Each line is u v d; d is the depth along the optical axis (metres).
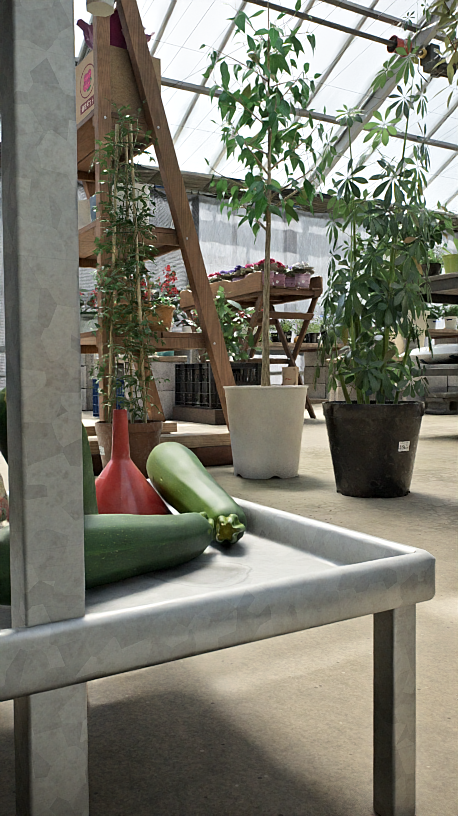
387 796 0.444
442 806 0.460
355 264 1.562
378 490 1.611
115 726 0.570
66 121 0.316
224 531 0.546
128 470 0.636
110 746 0.539
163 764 0.513
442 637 0.756
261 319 4.956
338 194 1.608
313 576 0.392
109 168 1.842
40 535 0.316
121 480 0.629
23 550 0.314
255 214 1.961
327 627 0.789
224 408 2.288
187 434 2.217
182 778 0.495
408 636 0.441
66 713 0.325
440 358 3.125
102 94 2.026
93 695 0.626
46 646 0.313
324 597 0.393
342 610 0.400
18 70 0.305
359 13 6.380
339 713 0.588
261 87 1.885
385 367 1.633
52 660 0.315
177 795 0.475
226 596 0.362
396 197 1.556
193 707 0.601
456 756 0.520
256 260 7.968
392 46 6.536
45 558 0.318
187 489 0.616
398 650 0.437
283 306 8.178
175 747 0.537
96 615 0.329
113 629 0.329
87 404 5.965
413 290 1.674
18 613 0.325
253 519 0.603
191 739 0.548
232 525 0.545
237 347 4.280
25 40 0.306
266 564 0.513
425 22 6.655
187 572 0.494
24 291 0.309
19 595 0.322
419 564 0.430
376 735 0.451
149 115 2.110
